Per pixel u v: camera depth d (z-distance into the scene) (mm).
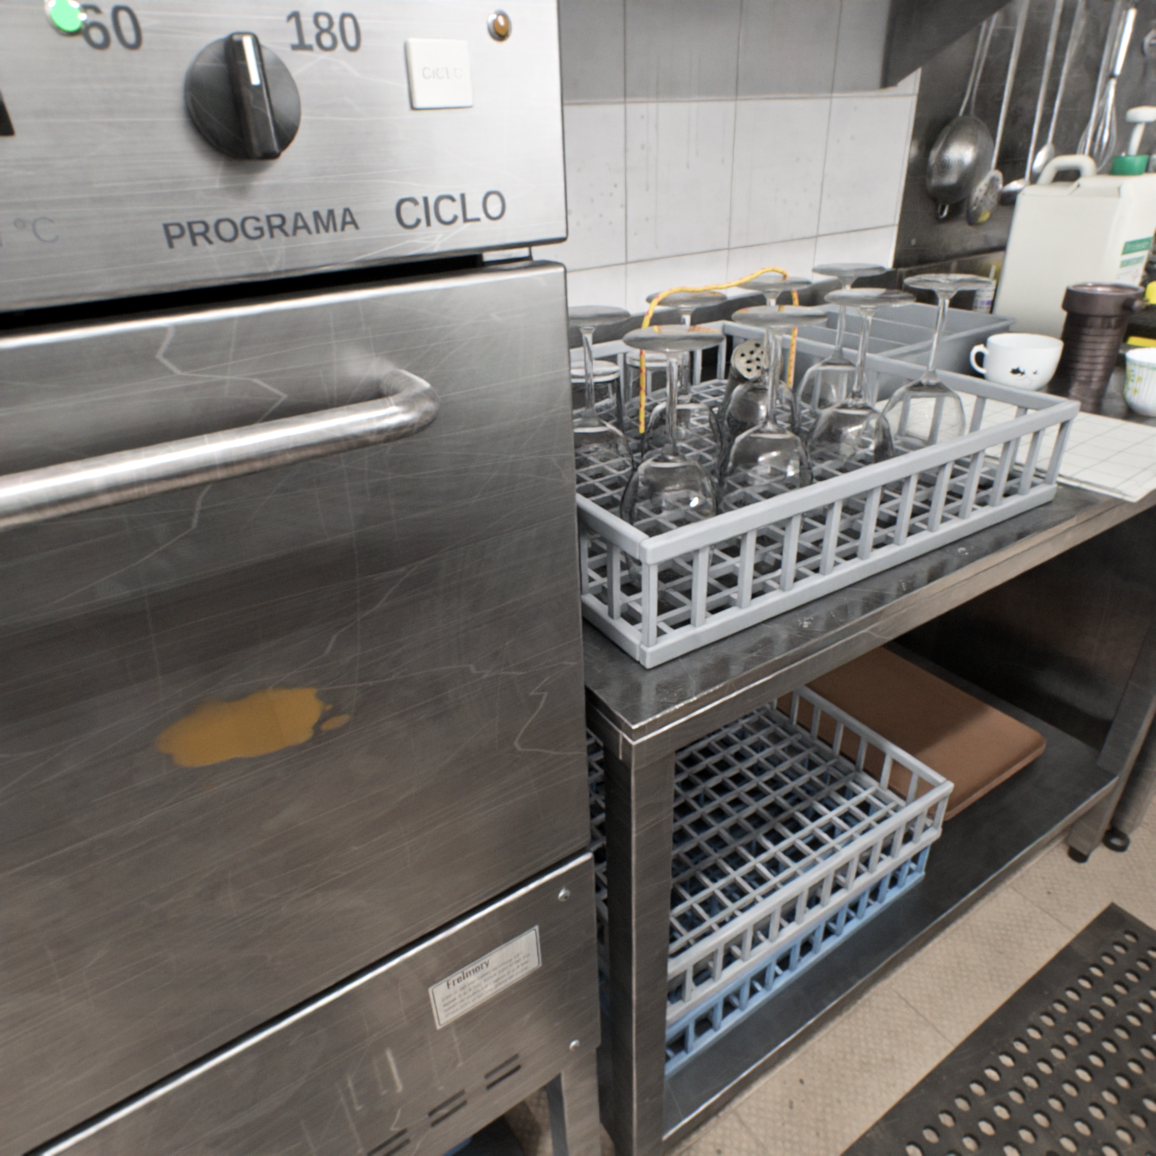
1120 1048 1120
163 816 386
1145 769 1337
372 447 369
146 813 380
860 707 1450
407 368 363
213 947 435
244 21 279
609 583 572
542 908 588
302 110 299
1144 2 1542
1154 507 1206
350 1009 516
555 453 428
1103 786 1278
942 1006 1196
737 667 555
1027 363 1032
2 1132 408
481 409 392
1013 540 703
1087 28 1481
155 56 269
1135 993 1189
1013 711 1449
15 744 334
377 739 439
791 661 575
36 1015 391
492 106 337
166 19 267
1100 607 1321
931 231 1469
